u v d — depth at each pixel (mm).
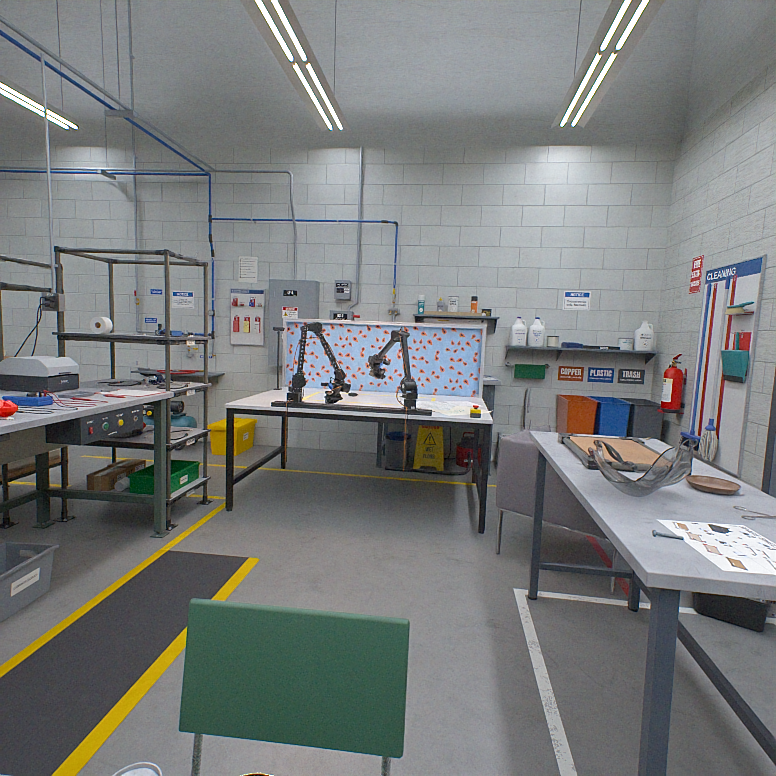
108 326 3259
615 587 2670
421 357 4458
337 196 5175
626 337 4948
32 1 5469
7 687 1791
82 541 2979
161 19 5313
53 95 5541
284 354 4564
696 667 2053
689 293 4284
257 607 881
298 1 5120
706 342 3934
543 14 4845
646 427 4502
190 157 5333
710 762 1602
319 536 3155
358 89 5125
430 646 2096
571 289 4970
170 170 5135
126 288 5567
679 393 4234
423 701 1787
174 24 5301
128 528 3183
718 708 1835
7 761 1501
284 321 4541
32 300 5722
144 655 1968
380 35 5050
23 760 1505
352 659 858
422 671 1942
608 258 4900
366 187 5129
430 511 3677
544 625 2286
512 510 2902
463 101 5008
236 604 886
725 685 1660
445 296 5132
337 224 5203
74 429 2311
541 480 2440
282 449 4556
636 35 3271
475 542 3160
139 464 3637
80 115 5524
